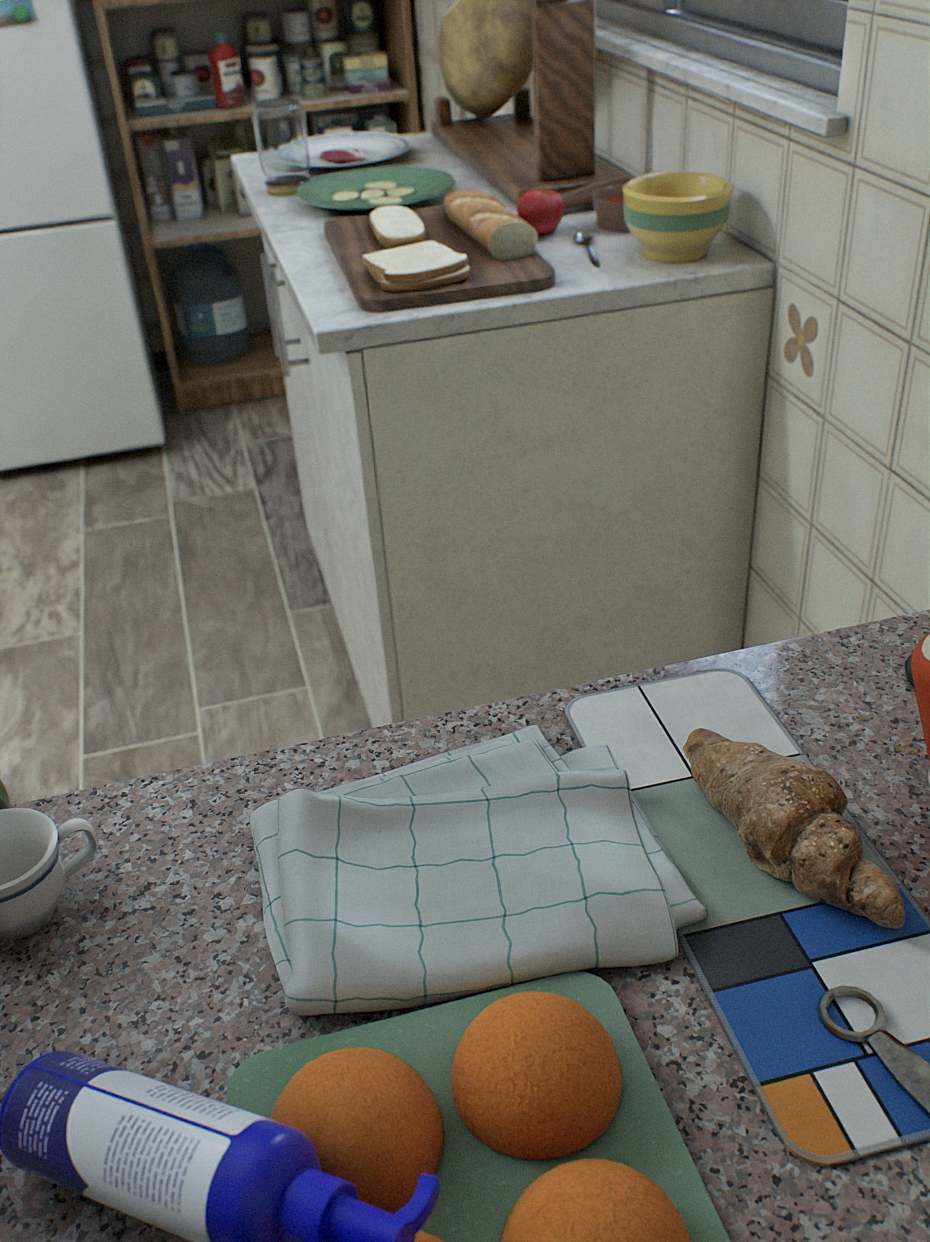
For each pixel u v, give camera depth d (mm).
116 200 3149
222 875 673
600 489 1618
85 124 2739
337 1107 492
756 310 1534
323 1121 490
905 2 1162
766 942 608
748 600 1789
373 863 647
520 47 1861
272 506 2960
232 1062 570
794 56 1433
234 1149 455
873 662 803
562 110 1748
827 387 1446
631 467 1612
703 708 769
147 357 3133
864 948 602
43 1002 606
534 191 1649
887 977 586
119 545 2839
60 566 2772
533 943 595
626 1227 444
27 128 2713
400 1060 526
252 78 3115
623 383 1539
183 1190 453
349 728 2212
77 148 2762
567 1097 504
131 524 2924
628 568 1702
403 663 1687
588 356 1505
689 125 1671
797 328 1488
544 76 1716
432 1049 559
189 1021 591
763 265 1504
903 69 1185
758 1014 573
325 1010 579
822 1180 505
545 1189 465
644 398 1560
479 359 1468
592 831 661
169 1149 463
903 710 759
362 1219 437
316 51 3291
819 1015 567
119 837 703
